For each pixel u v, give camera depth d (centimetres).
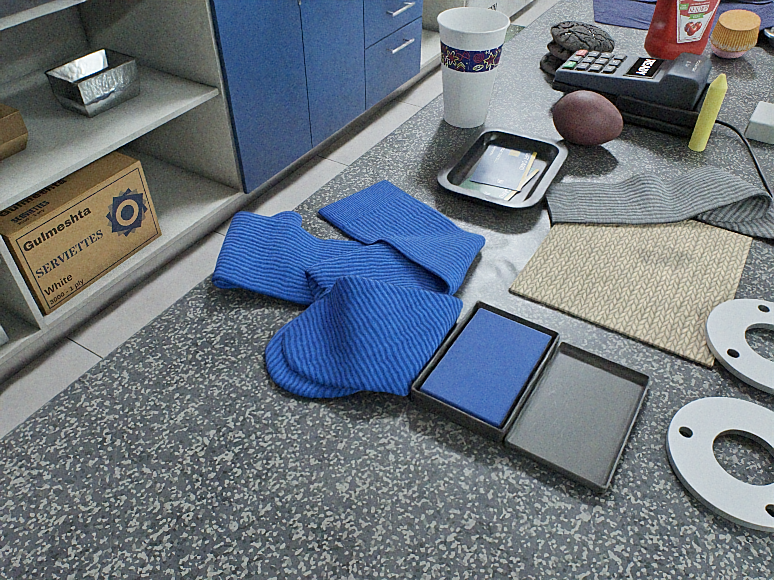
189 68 193.4
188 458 42.3
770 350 49.9
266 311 52.7
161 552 37.5
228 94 192.6
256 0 187.5
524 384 45.6
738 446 43.3
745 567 37.1
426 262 53.2
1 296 168.2
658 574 36.7
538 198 62.2
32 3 132.0
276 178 238.9
